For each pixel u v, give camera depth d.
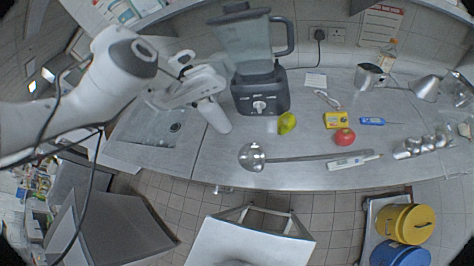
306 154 0.401
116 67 0.114
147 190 1.385
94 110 0.141
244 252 0.296
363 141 0.362
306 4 0.345
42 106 0.072
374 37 0.370
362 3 0.219
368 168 0.308
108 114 0.164
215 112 0.407
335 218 0.794
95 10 0.324
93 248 0.302
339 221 0.764
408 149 0.261
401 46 0.338
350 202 0.833
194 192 1.266
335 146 0.386
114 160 1.222
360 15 0.306
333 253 0.590
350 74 0.551
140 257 0.467
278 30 0.500
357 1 0.235
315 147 0.406
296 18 0.421
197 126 0.592
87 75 0.112
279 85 0.386
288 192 1.066
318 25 0.425
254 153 0.434
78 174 1.062
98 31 0.464
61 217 0.420
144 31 0.382
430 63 0.310
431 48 0.240
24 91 1.360
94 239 0.365
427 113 0.301
